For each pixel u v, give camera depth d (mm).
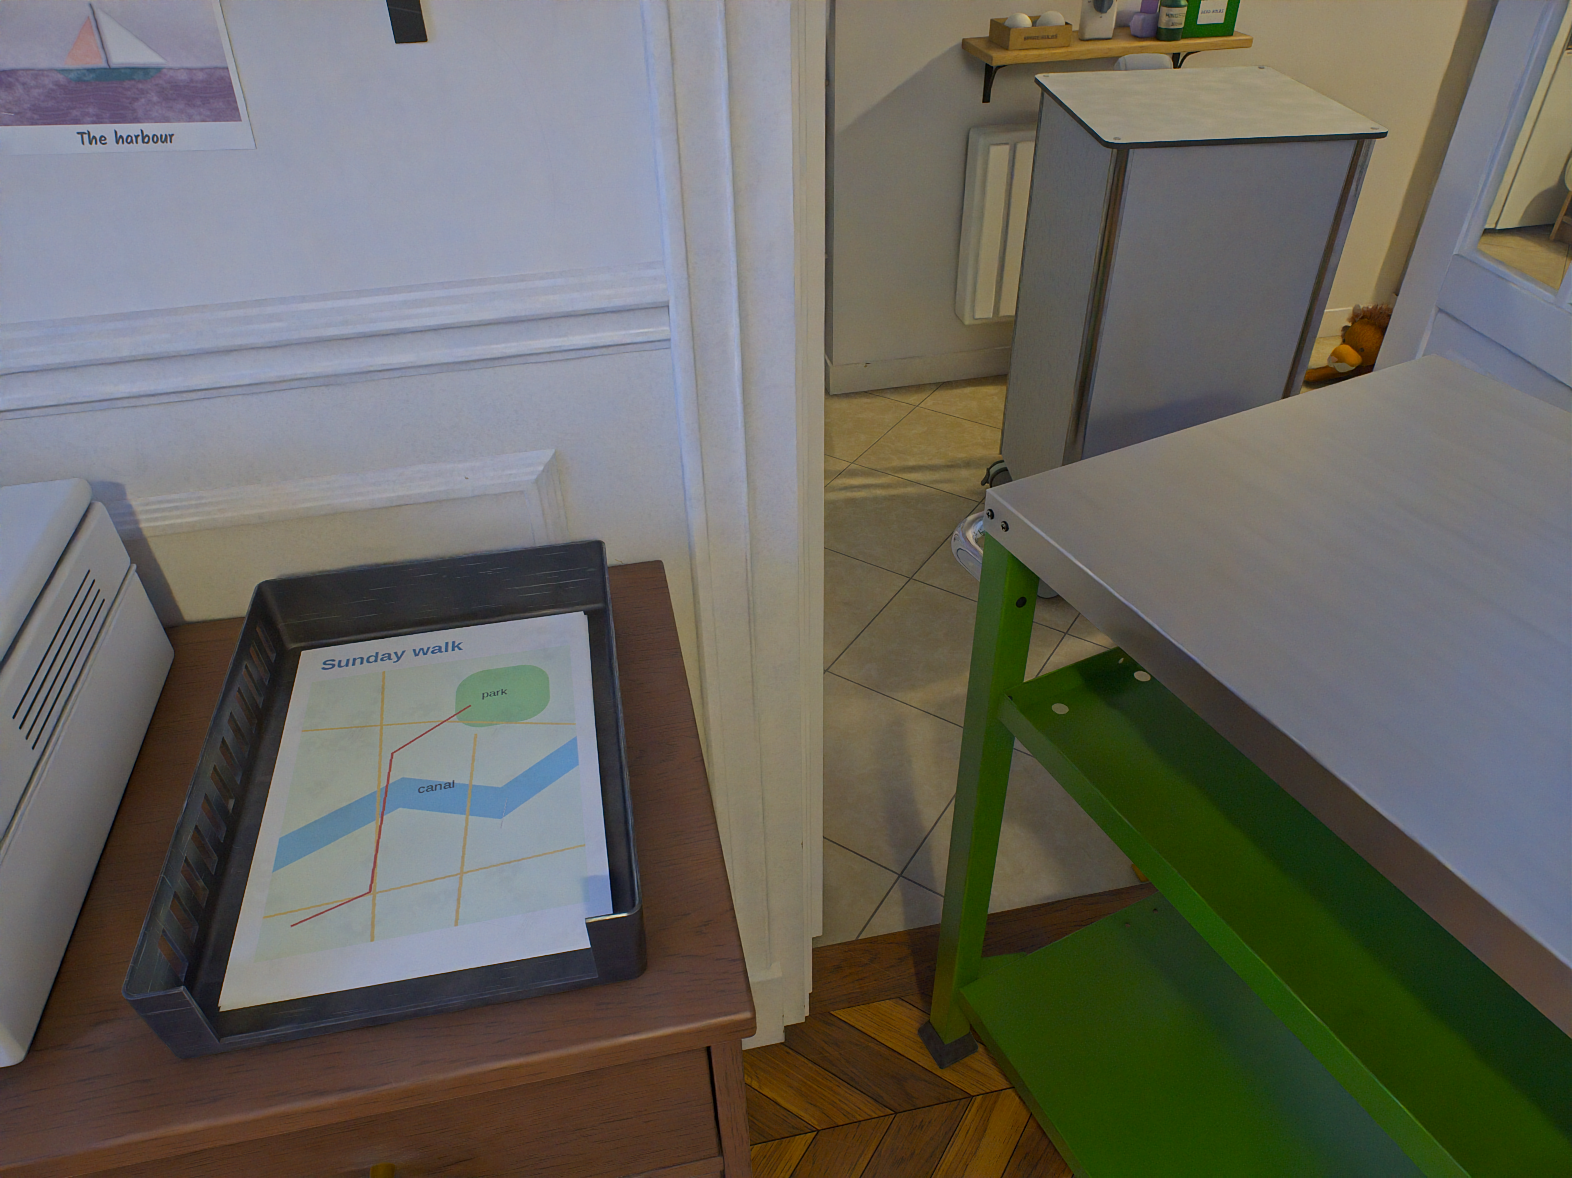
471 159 726
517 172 737
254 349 761
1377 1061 746
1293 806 928
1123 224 1690
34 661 620
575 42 697
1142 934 1349
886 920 1557
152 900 567
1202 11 2308
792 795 1163
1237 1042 1233
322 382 791
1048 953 1330
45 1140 533
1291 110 1722
